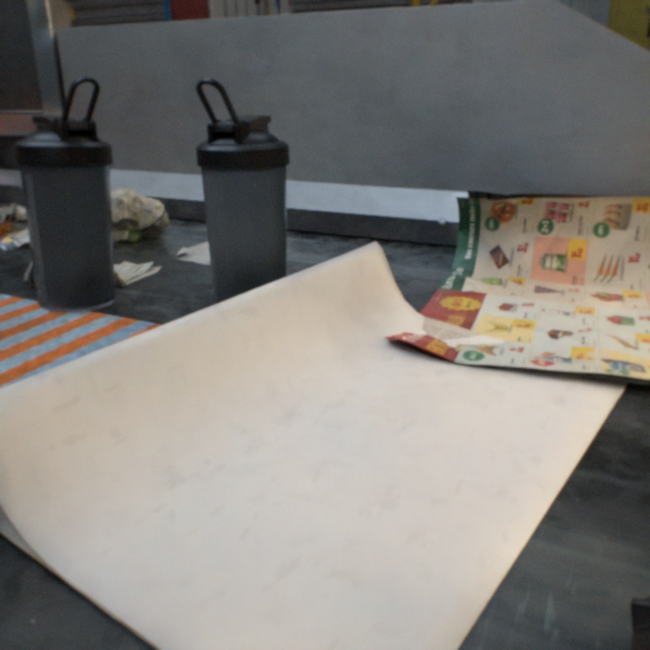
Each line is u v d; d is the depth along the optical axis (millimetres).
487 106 877
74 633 278
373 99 944
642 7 5401
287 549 324
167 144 1132
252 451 408
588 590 299
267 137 614
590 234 756
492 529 340
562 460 401
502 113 872
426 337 581
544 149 863
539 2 809
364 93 947
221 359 451
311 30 951
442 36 873
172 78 1083
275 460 400
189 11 3108
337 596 296
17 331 608
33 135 612
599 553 322
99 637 276
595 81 810
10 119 1279
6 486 329
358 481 379
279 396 468
